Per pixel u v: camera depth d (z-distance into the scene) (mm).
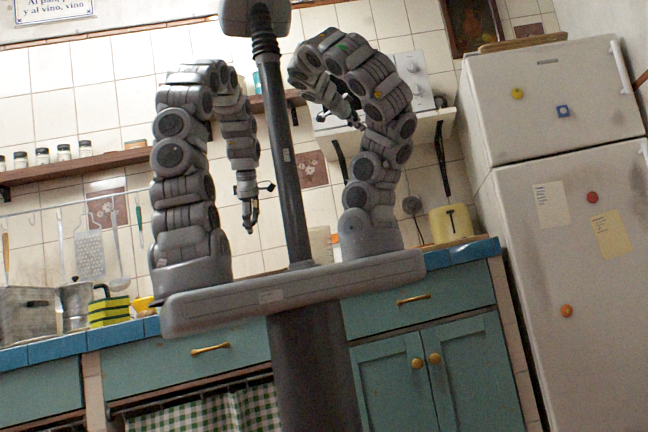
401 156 1643
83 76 2539
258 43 1537
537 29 2900
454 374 1917
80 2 2600
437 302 1956
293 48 2701
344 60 1500
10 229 2356
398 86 1560
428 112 2313
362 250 1568
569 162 2087
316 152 2602
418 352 1910
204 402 1820
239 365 1827
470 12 2862
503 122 2088
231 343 1839
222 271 1389
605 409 1901
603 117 2147
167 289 1330
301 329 1375
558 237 2016
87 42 2576
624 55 2274
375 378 1880
